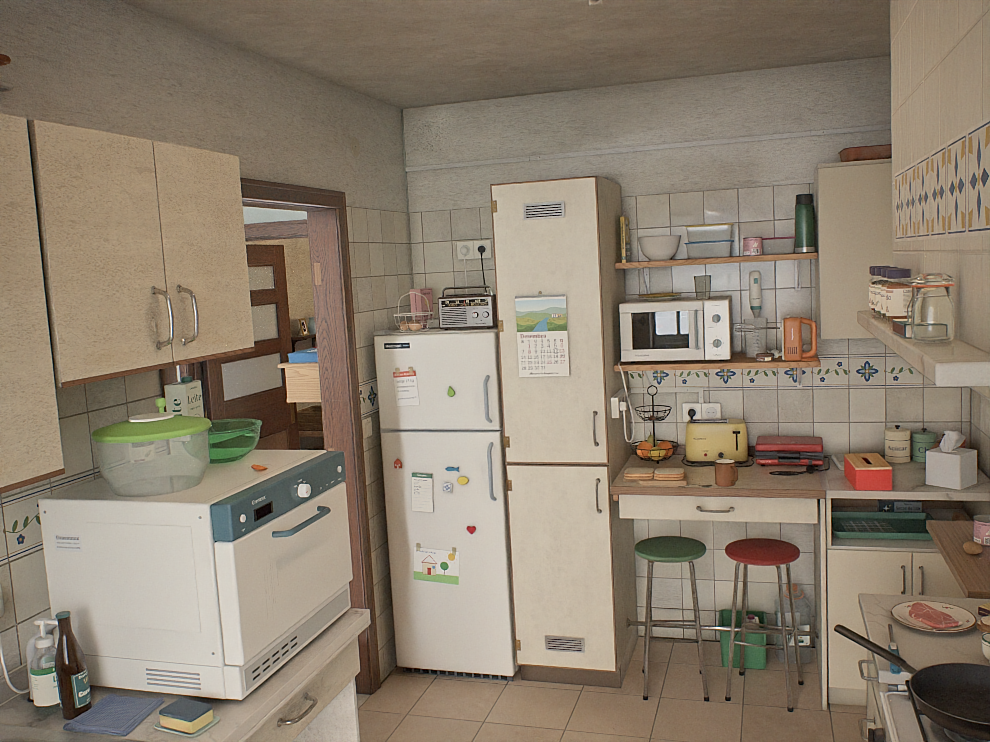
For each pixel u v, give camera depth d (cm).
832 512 383.6
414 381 386.3
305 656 218.8
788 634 382.4
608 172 413.8
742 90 392.9
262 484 206.4
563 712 366.1
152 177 207.1
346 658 242.2
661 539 384.5
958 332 133.0
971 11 119.6
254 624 197.9
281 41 300.1
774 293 398.7
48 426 175.7
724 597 421.6
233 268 237.9
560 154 418.0
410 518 395.0
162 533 194.6
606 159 413.3
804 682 379.8
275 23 278.4
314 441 635.6
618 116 409.4
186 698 199.8
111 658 203.1
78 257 184.3
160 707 196.1
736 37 329.1
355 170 388.5
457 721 363.5
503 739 347.7
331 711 252.9
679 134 402.7
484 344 375.5
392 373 389.0
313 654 219.7
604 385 362.6
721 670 395.3
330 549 232.7
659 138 405.4
